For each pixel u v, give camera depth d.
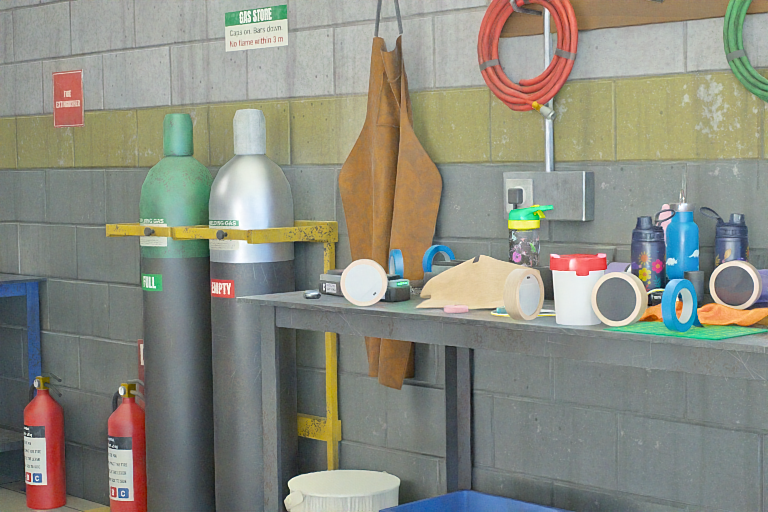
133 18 4.912
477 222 3.824
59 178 5.304
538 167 3.664
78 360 5.279
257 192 4.116
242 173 4.131
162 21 4.791
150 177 4.416
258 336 4.135
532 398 3.726
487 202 3.795
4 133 5.572
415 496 4.052
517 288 2.798
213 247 4.173
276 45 4.374
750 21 3.204
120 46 4.974
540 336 2.805
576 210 3.532
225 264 4.140
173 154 4.429
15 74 5.488
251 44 4.459
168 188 4.368
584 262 2.711
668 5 3.334
